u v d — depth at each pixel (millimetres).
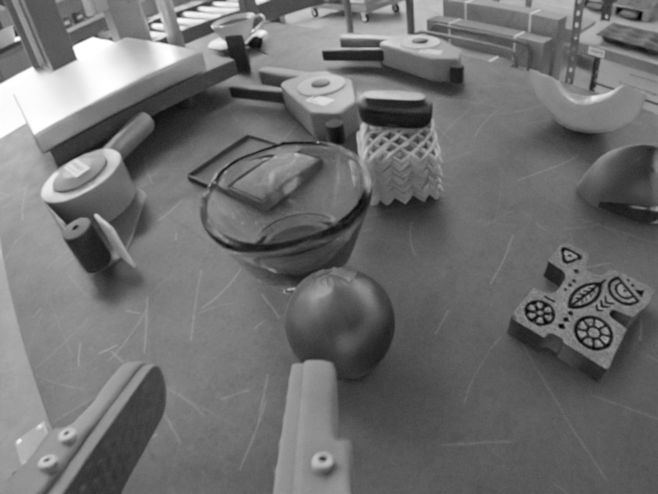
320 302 254
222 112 662
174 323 354
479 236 374
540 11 1849
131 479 253
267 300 358
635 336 269
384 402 275
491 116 531
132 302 380
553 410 246
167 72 621
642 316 280
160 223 464
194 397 298
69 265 436
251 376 305
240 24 862
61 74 763
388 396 278
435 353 296
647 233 340
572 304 284
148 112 642
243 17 928
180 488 247
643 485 195
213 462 259
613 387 246
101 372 324
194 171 523
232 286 376
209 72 682
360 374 265
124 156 560
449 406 264
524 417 248
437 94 598
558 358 273
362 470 243
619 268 318
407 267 361
